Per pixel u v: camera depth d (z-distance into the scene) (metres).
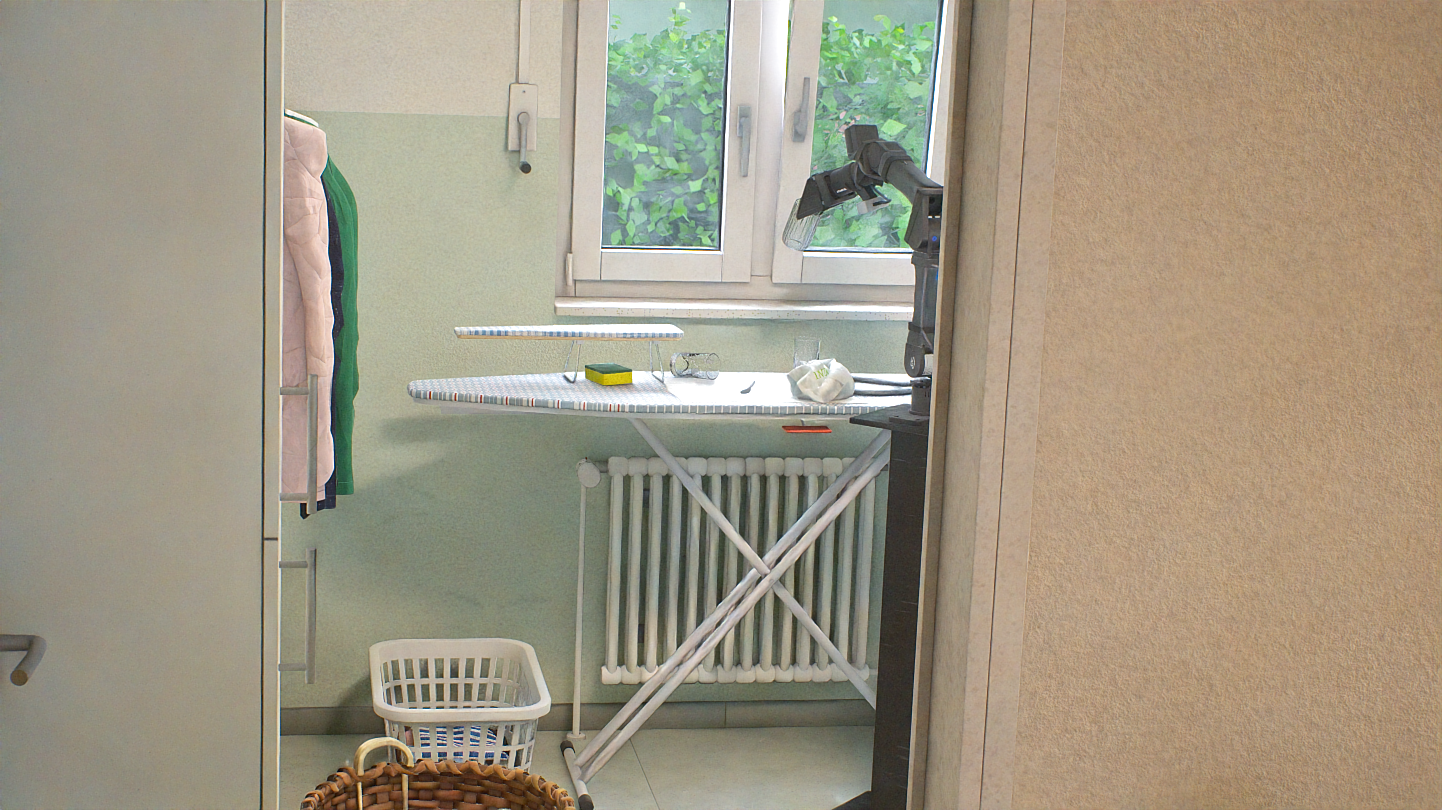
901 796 4.940
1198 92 1.715
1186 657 1.801
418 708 5.451
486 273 5.394
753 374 5.345
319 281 3.440
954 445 1.800
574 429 5.501
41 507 2.722
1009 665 1.770
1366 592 1.816
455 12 5.269
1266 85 1.723
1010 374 1.726
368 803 4.385
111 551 2.746
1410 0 1.729
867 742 5.636
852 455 5.630
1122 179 1.718
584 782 5.221
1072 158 1.708
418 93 5.289
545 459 5.503
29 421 2.701
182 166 2.675
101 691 2.776
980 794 1.788
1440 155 1.757
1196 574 1.789
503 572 5.538
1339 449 1.789
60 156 2.650
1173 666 1.800
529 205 5.381
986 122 1.723
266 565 2.782
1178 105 1.714
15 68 2.623
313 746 5.445
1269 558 1.796
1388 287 1.770
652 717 5.659
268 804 2.839
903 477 4.832
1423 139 1.752
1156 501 1.771
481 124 5.327
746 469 5.506
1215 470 1.775
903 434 4.818
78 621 2.755
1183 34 1.704
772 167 5.573
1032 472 1.744
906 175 4.817
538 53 5.318
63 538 2.734
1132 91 1.706
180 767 2.810
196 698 2.797
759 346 5.538
